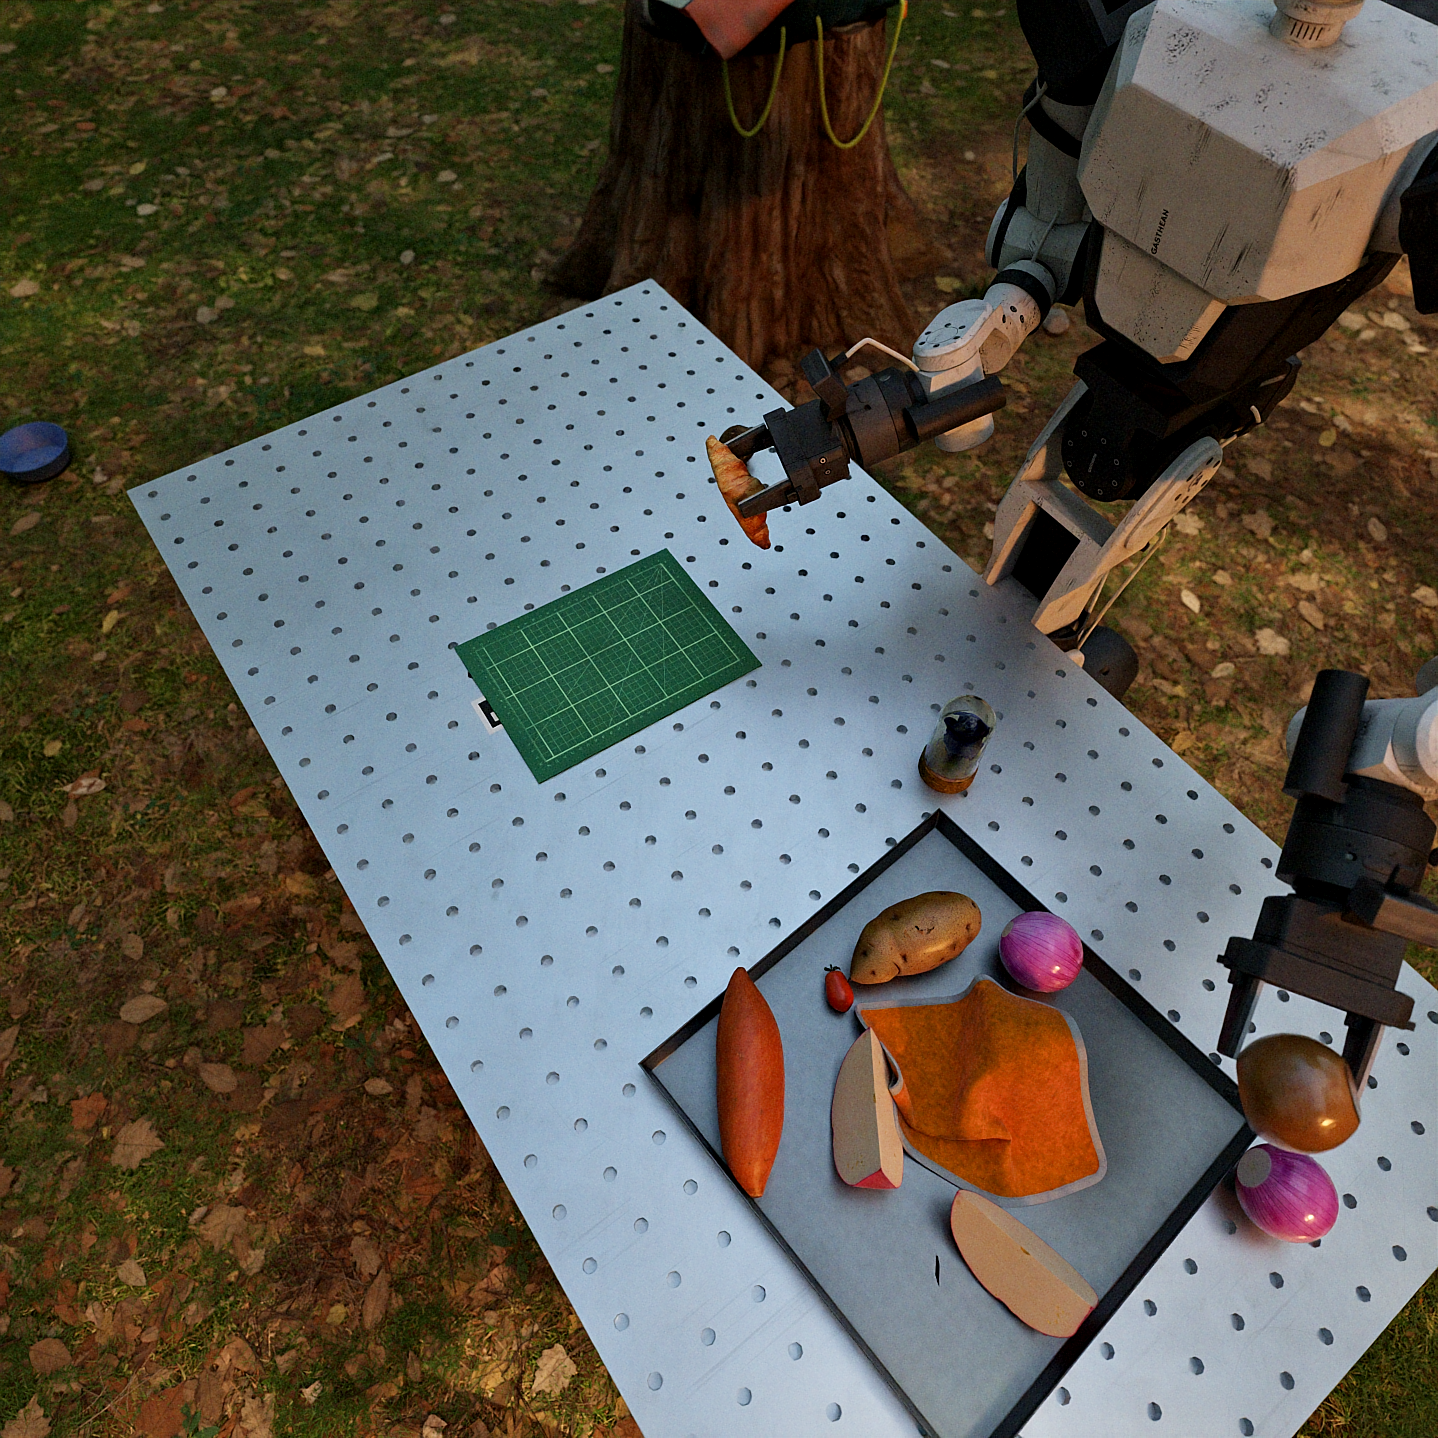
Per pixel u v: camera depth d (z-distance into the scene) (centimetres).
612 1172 87.6
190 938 177.3
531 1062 91.4
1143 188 83.8
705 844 103.7
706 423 138.6
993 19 379.4
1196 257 83.1
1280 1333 81.0
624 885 101.0
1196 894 101.8
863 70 221.9
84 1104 161.8
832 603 121.6
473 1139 160.3
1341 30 73.6
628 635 117.9
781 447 103.3
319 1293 148.3
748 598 121.7
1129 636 218.9
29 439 241.8
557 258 289.9
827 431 102.6
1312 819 70.7
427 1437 139.0
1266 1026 94.6
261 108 332.7
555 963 96.5
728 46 196.3
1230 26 75.9
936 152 326.0
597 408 139.9
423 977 95.5
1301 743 71.0
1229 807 107.3
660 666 115.6
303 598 120.3
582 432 137.1
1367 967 68.0
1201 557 231.8
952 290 285.7
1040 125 99.0
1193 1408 78.1
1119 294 92.8
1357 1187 87.1
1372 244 78.1
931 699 114.2
